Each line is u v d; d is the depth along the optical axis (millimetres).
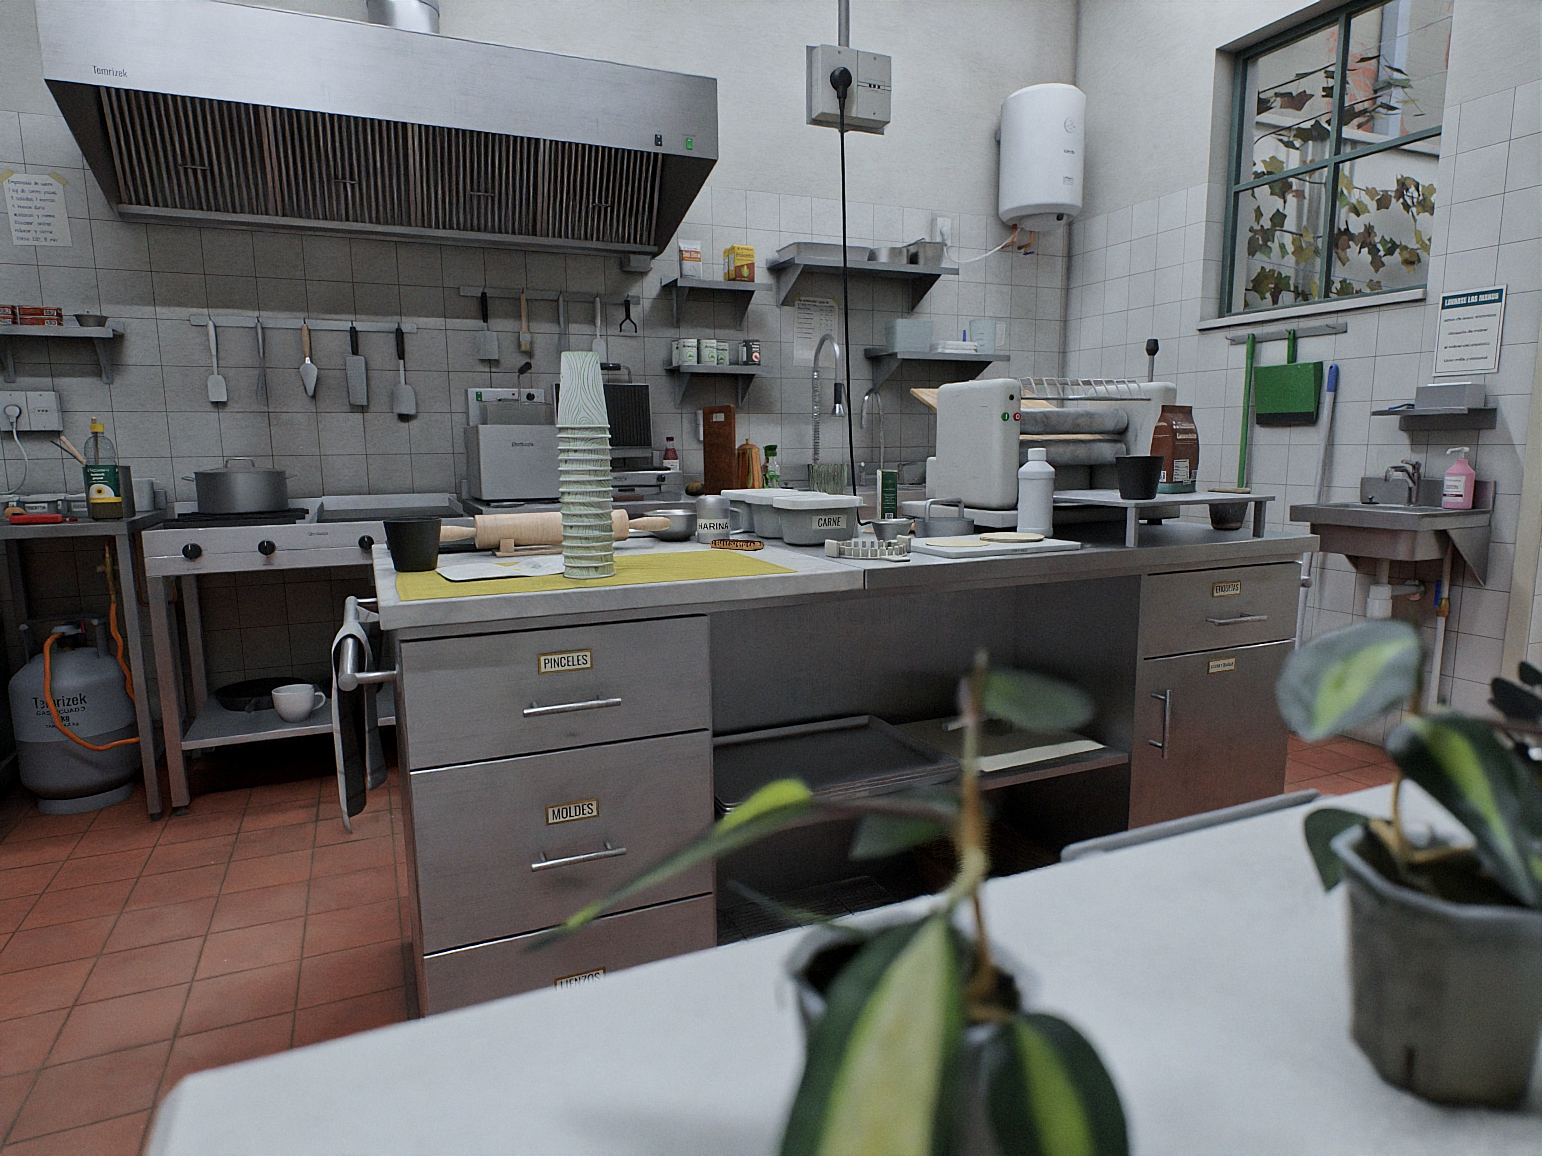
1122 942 416
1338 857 386
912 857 2084
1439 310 2970
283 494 3056
